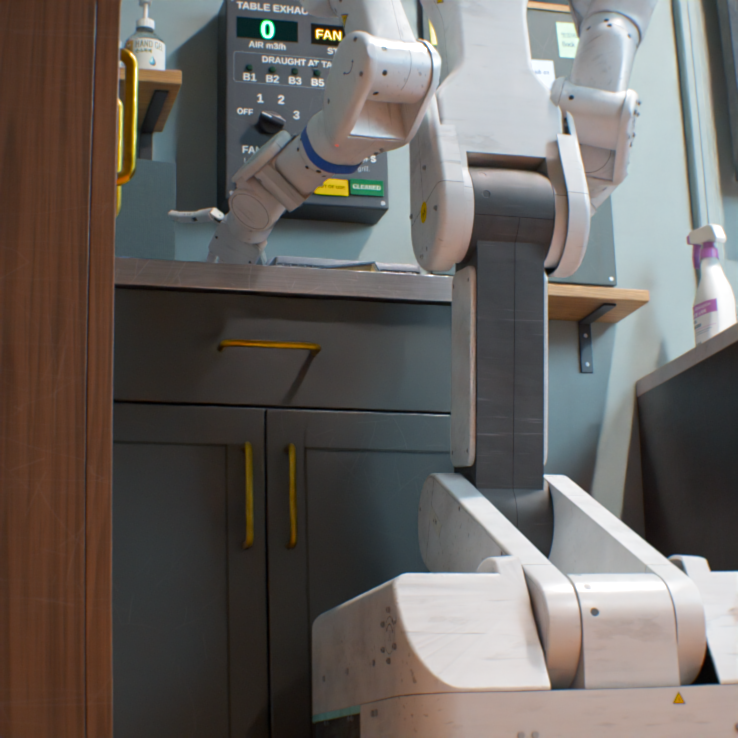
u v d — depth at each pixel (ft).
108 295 3.667
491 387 7.409
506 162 7.684
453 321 7.687
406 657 5.853
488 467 7.370
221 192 9.725
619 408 10.268
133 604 7.578
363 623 6.401
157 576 7.641
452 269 10.150
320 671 7.087
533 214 7.484
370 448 8.074
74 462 3.552
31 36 3.763
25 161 3.687
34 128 3.711
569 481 7.496
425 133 7.610
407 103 7.529
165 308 7.969
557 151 7.683
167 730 7.475
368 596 6.368
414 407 8.187
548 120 7.734
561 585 6.075
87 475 3.556
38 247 3.647
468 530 6.907
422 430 8.169
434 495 7.408
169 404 7.963
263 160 7.992
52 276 3.639
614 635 5.995
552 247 7.560
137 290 7.953
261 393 7.994
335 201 9.790
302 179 7.933
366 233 10.098
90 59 3.789
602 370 10.301
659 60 10.986
